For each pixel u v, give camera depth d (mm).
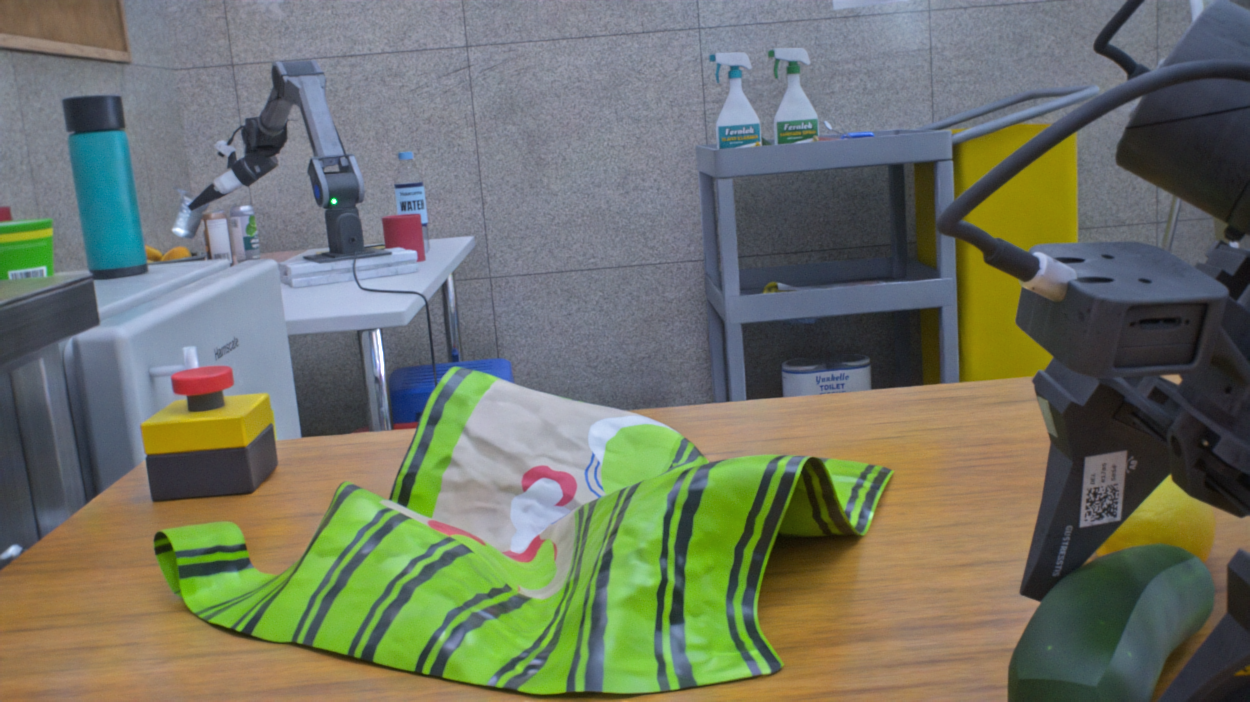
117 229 1441
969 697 459
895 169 3117
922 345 3149
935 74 3169
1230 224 401
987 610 534
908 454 775
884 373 3312
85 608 622
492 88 3132
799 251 3241
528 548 638
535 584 592
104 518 775
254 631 565
